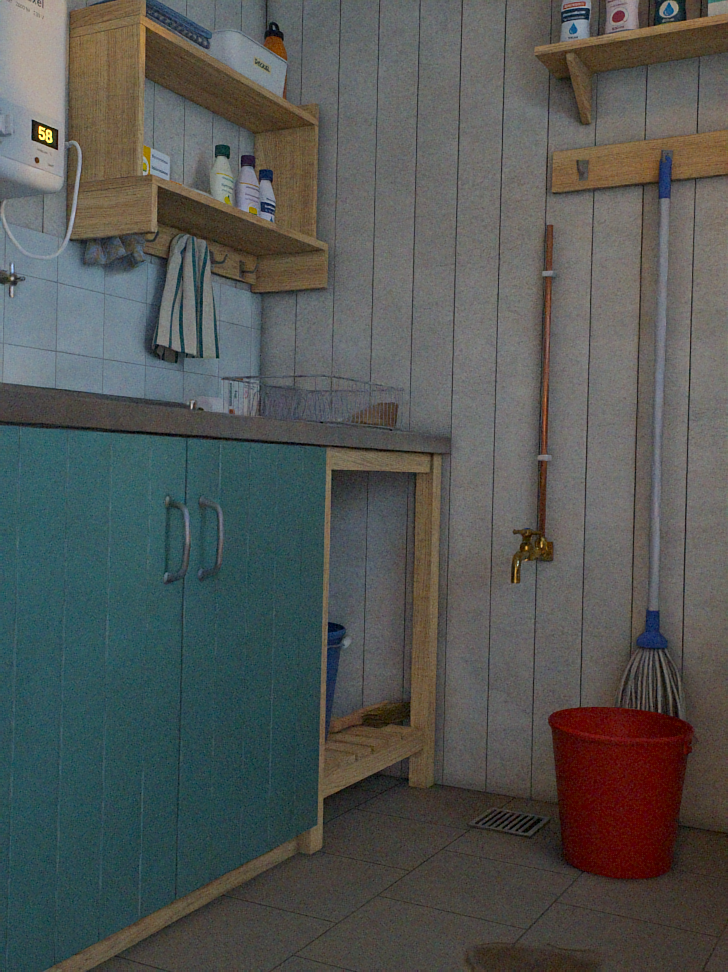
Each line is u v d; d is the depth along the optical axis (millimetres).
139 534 1760
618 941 1911
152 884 1813
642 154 2591
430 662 2809
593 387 2663
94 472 1664
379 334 2937
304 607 2217
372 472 2945
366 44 2959
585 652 2669
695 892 2149
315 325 3030
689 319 2558
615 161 2621
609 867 2212
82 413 1635
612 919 2005
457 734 2826
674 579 2571
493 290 2785
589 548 2666
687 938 1932
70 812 1638
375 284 2943
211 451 1925
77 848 1654
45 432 1573
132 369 2627
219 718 1967
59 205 2414
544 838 2444
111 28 2372
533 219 2736
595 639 2658
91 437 1656
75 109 2419
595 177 2643
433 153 2865
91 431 1659
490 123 2791
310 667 2244
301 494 2196
